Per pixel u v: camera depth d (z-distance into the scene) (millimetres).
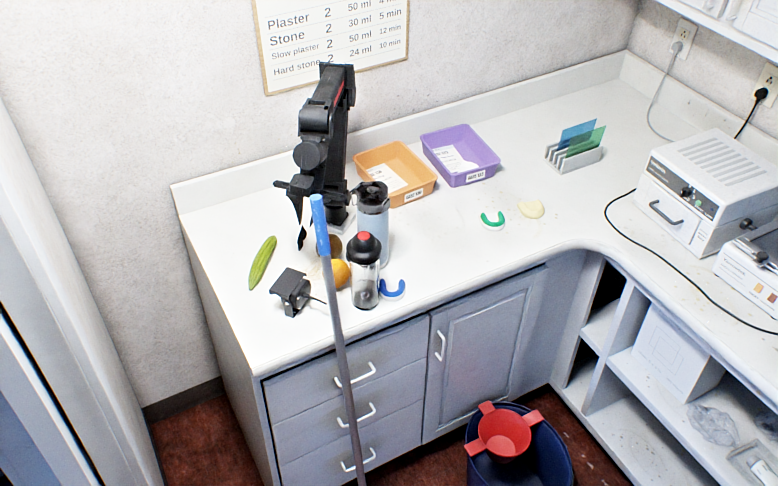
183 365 2384
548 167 2130
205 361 2426
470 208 1987
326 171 1801
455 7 1987
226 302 1720
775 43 1618
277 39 1771
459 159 2148
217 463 2380
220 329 1956
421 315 1830
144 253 2004
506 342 2120
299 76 1870
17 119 1602
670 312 1818
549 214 1971
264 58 1787
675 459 2270
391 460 2389
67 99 1625
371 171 2101
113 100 1676
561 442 2161
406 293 1746
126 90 1675
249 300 1725
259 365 1586
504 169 2121
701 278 1795
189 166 1890
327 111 1514
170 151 1834
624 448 2293
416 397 2061
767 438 1953
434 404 2145
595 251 1914
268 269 1804
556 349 2369
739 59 2090
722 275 1772
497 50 2168
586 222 1947
